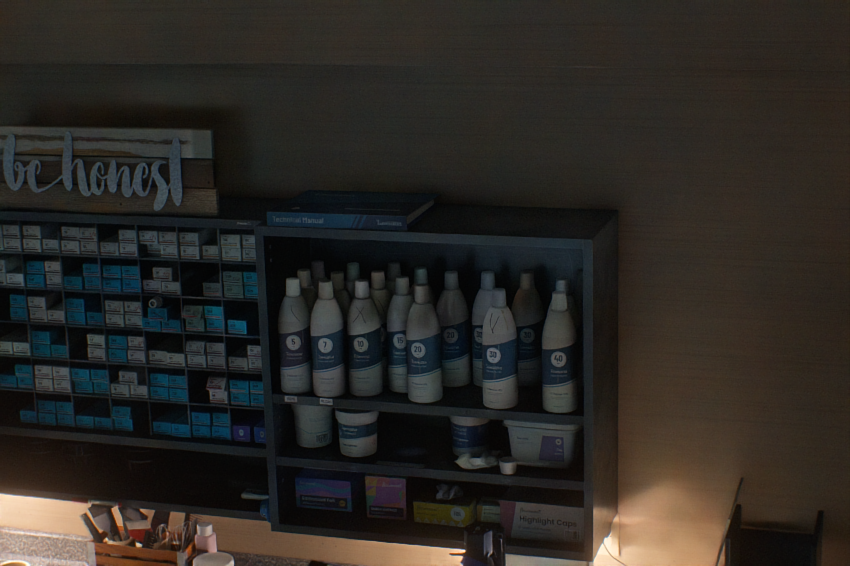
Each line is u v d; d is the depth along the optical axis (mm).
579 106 3881
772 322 3871
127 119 4227
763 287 3857
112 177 4003
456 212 3938
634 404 4017
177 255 4028
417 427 4165
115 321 4130
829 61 3525
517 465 3891
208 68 4128
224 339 4046
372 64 3823
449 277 3925
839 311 3819
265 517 4039
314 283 4068
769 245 3830
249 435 4096
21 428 4247
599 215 3863
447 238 3727
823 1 3499
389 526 3997
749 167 3800
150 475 4277
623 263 3941
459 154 3993
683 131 3824
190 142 3932
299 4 3839
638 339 3975
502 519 3907
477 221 3838
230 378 4107
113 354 4155
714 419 3968
